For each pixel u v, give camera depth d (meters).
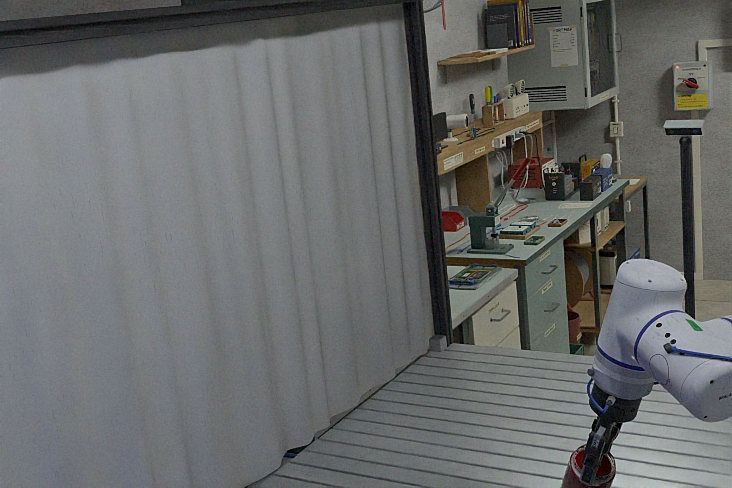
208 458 1.900
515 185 5.118
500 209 4.657
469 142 4.367
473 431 2.167
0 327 1.490
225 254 1.938
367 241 2.412
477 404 2.307
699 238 5.706
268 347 2.077
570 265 4.905
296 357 2.148
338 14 2.275
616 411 1.453
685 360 1.274
